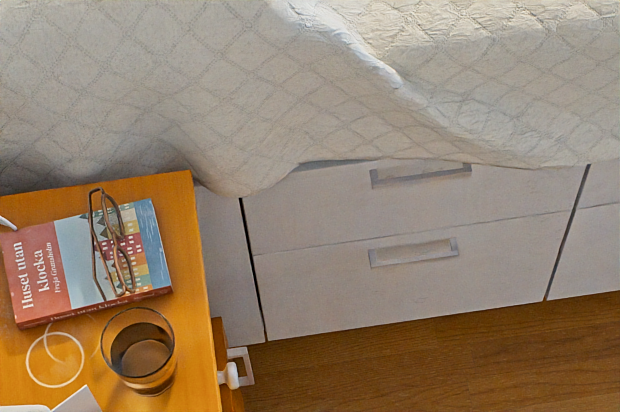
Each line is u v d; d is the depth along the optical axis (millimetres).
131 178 1602
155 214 1587
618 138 1774
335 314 2346
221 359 1990
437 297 2340
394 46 1551
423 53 1555
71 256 1549
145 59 1478
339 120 1654
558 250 2225
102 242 1553
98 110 1538
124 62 1478
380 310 2358
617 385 2455
